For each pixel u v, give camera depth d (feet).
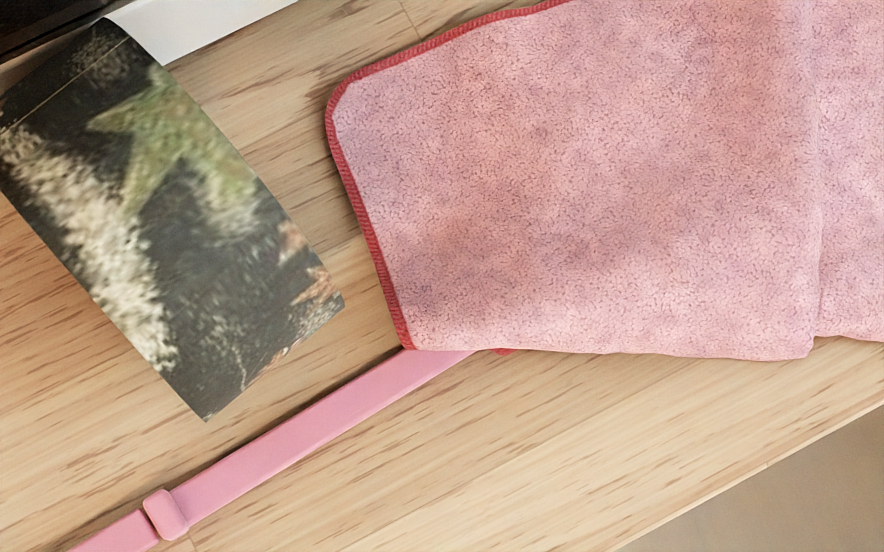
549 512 1.416
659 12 1.512
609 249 1.395
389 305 1.409
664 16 1.509
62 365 1.442
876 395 1.447
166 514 1.375
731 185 1.415
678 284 1.380
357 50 1.523
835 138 1.490
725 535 4.367
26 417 1.430
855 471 4.416
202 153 1.146
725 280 1.384
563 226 1.422
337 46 1.524
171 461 1.422
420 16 1.533
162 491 1.382
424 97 1.498
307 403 1.437
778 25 1.461
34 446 1.424
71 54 1.213
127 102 1.155
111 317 1.135
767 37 1.462
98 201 1.132
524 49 1.488
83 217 1.129
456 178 1.475
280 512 1.412
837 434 4.441
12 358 1.443
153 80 1.160
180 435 1.428
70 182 1.136
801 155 1.420
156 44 1.408
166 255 1.142
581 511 1.417
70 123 1.156
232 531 1.408
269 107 1.507
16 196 1.135
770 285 1.385
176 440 1.427
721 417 1.440
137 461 1.422
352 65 1.519
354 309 1.460
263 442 1.413
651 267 1.380
